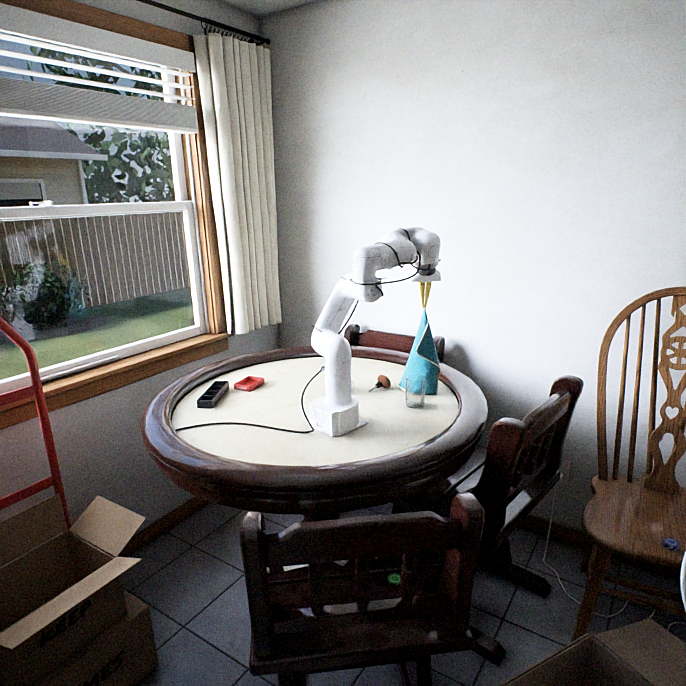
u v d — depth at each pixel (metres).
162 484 2.239
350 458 1.383
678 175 1.628
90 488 1.952
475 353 2.162
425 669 1.370
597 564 1.544
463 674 1.573
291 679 1.334
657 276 1.728
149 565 2.077
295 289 2.620
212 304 2.340
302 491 1.236
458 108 1.950
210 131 2.119
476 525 0.994
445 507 1.602
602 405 1.761
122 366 1.951
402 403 1.732
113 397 1.981
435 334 2.243
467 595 1.089
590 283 1.848
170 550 2.162
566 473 2.069
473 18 1.843
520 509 1.582
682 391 1.660
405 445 1.445
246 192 2.244
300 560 0.999
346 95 2.193
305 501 1.270
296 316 2.662
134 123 1.859
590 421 1.970
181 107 2.022
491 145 1.917
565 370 1.974
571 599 1.848
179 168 2.186
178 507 2.331
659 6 1.550
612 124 1.691
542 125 1.806
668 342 1.666
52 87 1.612
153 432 1.490
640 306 1.688
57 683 1.341
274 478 1.241
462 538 1.020
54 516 1.573
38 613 1.268
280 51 2.319
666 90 1.591
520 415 2.120
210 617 1.812
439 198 2.080
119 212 1.948
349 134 2.231
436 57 1.948
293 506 1.276
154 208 2.071
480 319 2.112
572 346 1.937
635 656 1.157
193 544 2.195
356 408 1.547
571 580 1.937
